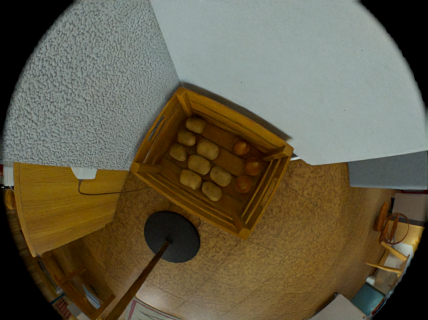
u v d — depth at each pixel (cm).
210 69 24.4
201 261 47.7
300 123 25.2
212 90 33.1
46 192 9.9
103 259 46.1
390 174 17.1
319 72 11.0
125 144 28.9
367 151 13.7
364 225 47.6
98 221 36.5
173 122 41.7
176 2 7.3
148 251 47.7
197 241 46.5
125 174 47.9
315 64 10.2
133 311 41.2
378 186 25.4
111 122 20.6
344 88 9.6
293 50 10.5
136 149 35.0
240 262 47.7
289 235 48.5
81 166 16.4
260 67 17.5
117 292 43.6
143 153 34.1
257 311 44.1
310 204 49.4
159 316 42.1
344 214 48.8
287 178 50.3
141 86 23.0
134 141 32.2
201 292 46.1
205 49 18.4
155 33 14.5
